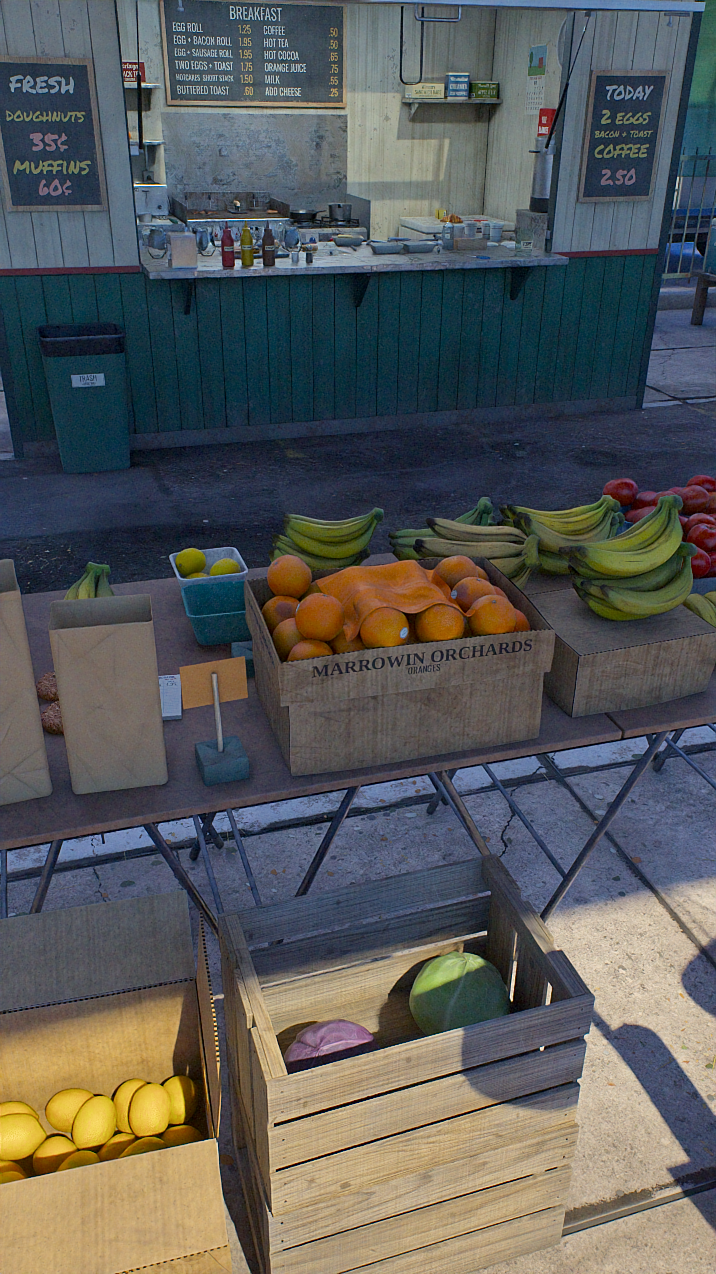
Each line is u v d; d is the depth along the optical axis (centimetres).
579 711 173.4
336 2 468.8
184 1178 126.6
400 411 575.2
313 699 151.5
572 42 513.5
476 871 170.2
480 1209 158.3
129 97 680.2
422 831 263.1
